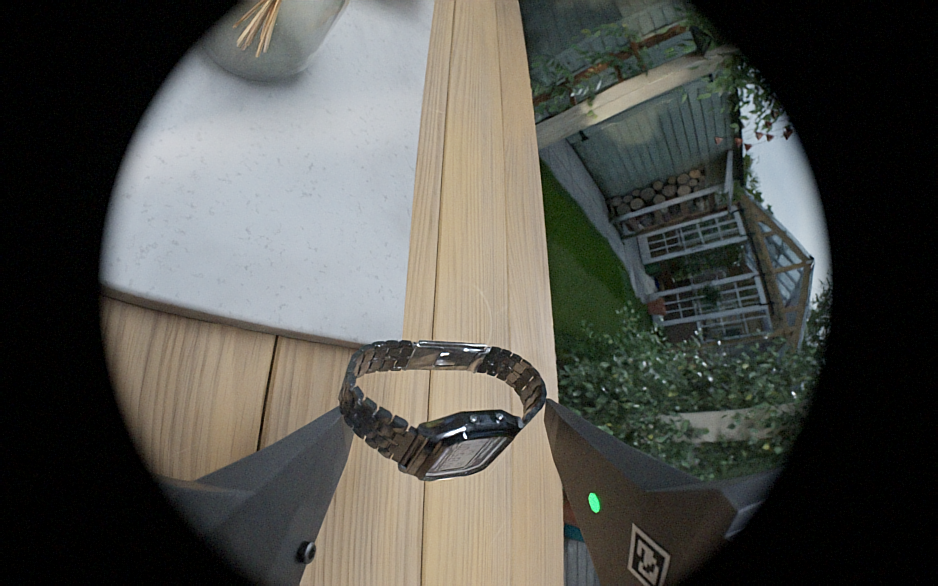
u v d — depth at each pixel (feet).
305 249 0.592
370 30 0.865
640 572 0.198
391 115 0.862
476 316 1.110
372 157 0.775
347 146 0.720
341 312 0.624
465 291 1.092
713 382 3.524
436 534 0.772
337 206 0.667
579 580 5.424
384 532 0.665
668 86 5.062
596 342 6.312
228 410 0.500
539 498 1.178
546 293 1.622
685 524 0.167
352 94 0.763
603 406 3.842
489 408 1.057
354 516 0.624
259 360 0.560
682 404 4.148
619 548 0.228
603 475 0.257
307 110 0.651
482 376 1.064
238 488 0.199
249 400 0.530
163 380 0.434
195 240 0.447
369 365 0.379
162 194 0.416
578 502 0.296
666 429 3.279
